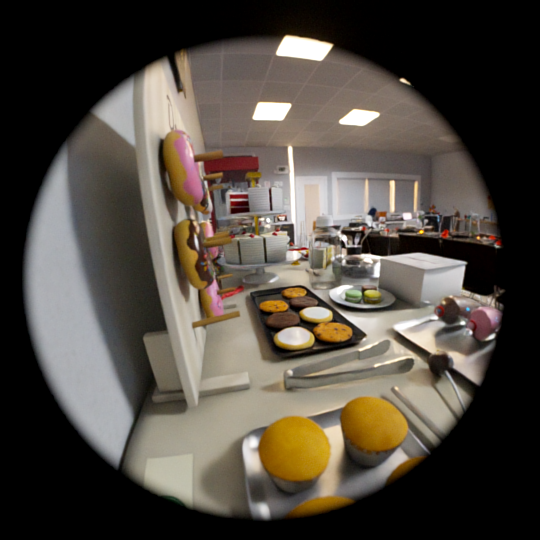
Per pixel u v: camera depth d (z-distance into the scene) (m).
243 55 2.032
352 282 0.708
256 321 0.485
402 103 3.096
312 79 2.604
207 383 0.287
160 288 0.204
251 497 0.146
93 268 0.216
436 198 6.604
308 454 0.149
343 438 0.186
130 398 0.251
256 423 0.233
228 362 0.348
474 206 5.274
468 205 5.478
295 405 0.254
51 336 0.141
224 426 0.231
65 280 0.169
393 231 2.697
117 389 0.226
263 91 2.887
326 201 6.144
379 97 3.002
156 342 0.252
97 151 0.229
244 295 0.663
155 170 0.191
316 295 0.580
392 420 0.166
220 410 0.254
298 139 5.070
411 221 5.243
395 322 0.427
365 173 6.147
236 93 2.884
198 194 0.232
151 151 0.180
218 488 0.163
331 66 2.274
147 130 0.169
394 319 0.440
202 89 2.674
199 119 2.224
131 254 0.320
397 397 0.236
